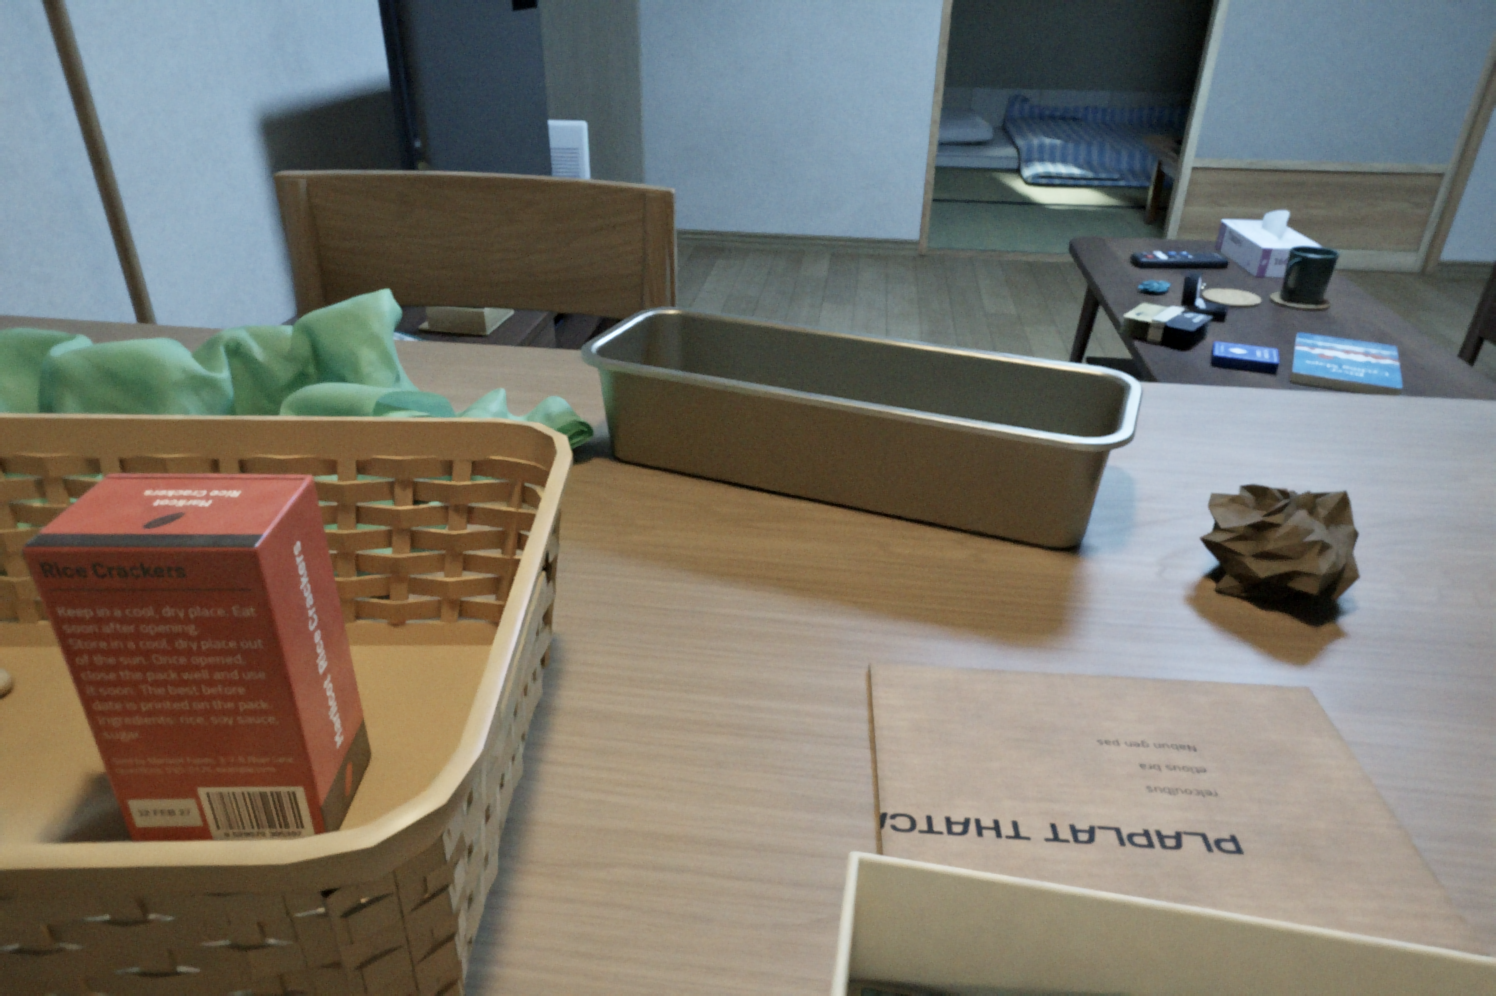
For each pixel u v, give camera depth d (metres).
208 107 1.464
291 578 0.303
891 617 0.464
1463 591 0.491
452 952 0.261
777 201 3.713
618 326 0.608
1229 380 1.542
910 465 0.523
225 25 1.491
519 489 0.409
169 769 0.317
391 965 0.245
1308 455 0.622
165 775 0.318
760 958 0.306
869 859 0.274
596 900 0.324
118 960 0.236
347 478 0.410
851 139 3.583
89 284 1.265
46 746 0.378
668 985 0.298
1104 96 5.908
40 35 1.172
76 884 0.212
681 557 0.506
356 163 1.886
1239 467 0.606
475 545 0.421
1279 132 3.436
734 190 3.713
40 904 0.221
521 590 0.298
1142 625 0.462
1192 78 5.814
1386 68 3.315
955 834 0.346
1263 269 2.028
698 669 0.428
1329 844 0.346
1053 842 0.344
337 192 1.006
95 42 1.252
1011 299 3.289
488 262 1.044
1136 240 2.289
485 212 1.020
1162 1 5.654
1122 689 0.416
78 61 1.014
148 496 0.304
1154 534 0.534
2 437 0.401
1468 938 0.315
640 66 3.424
